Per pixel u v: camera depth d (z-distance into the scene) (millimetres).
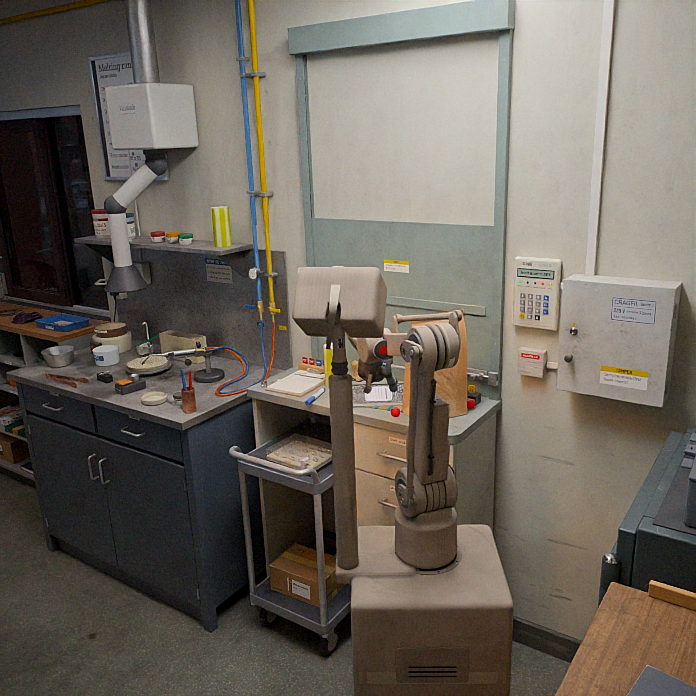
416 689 1571
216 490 2573
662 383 1919
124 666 2508
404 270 2395
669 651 1191
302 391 2433
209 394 2616
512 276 2196
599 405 2147
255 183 2694
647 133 1867
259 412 2573
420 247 2335
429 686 1567
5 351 3720
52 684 2437
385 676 1562
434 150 2231
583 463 2230
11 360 3581
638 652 1191
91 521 2948
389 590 1556
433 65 2156
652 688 1097
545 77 1977
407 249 2366
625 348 1951
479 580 1581
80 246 3630
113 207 2783
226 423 2567
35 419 2985
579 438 2214
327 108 2417
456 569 1622
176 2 2675
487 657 1538
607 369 1996
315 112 2450
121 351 3171
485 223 2199
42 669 2509
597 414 2159
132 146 2685
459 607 1503
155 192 3031
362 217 2456
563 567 2375
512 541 2465
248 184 2716
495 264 2191
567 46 1922
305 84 2437
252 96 2589
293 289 2730
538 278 2120
